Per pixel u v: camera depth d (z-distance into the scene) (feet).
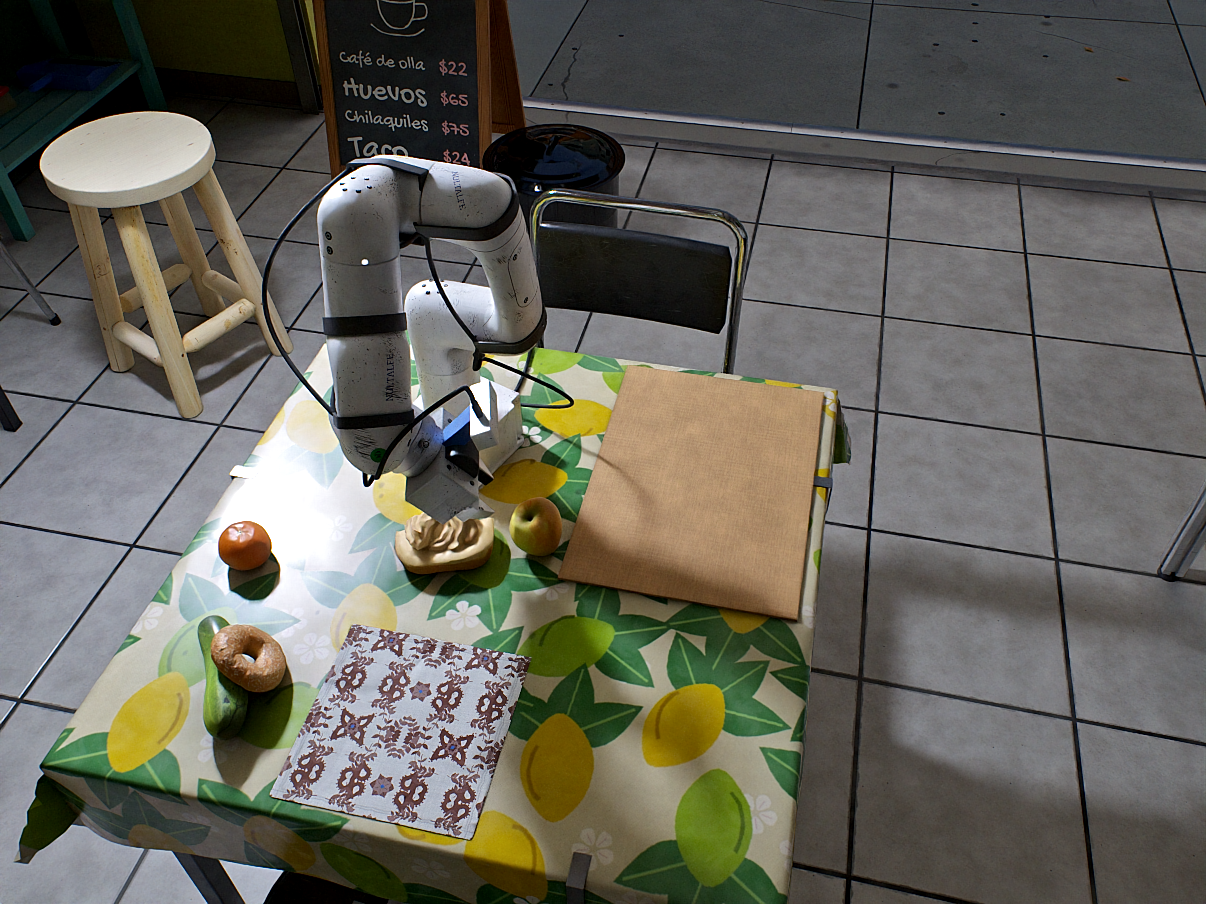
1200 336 9.198
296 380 8.890
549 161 9.312
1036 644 6.907
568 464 4.696
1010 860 5.880
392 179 3.435
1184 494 7.857
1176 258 10.049
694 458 4.696
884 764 6.299
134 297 8.716
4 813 6.141
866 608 7.125
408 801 3.546
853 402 8.627
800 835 5.988
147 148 7.709
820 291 9.737
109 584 7.337
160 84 12.738
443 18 9.482
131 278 9.975
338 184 3.357
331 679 3.891
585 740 3.708
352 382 3.401
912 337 9.233
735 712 3.784
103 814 3.797
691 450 4.733
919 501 7.828
